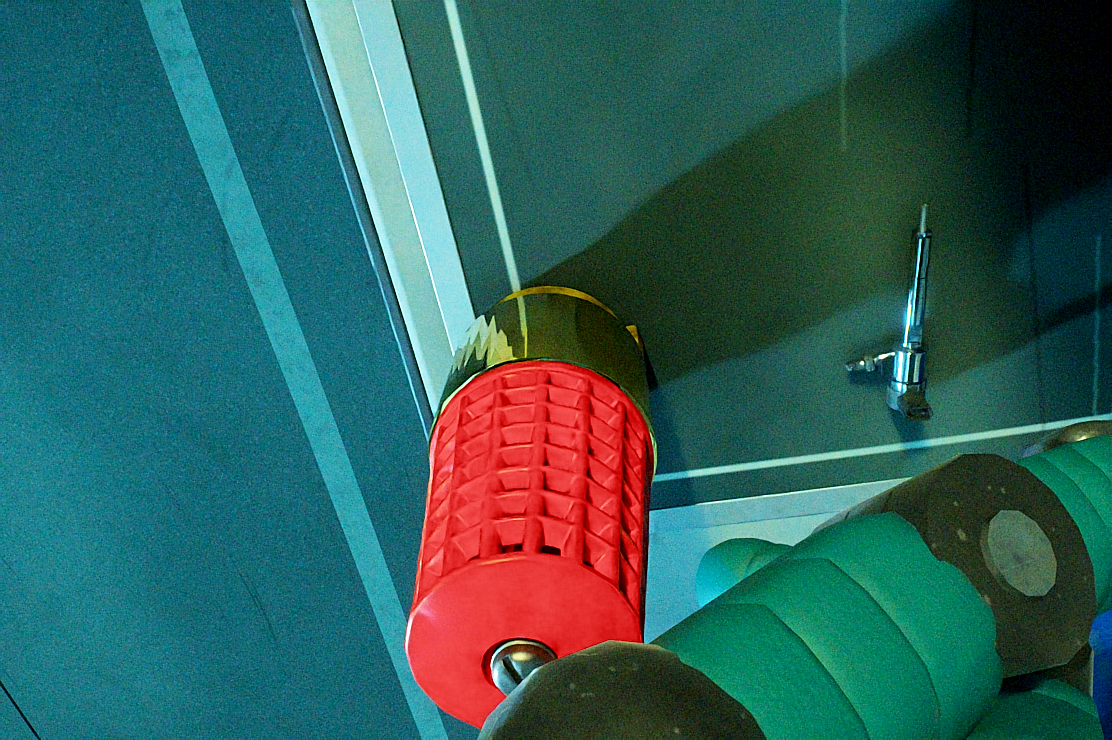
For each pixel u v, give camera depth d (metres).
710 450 0.220
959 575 0.051
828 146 0.183
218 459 1.333
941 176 0.185
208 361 1.252
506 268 0.199
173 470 1.345
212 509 1.379
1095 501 0.061
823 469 0.222
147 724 1.628
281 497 1.363
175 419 1.301
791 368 0.208
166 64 1.058
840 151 0.184
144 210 1.148
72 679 1.579
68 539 1.420
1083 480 0.061
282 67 1.055
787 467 0.222
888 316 0.201
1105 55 0.172
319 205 1.135
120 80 1.069
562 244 0.195
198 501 1.372
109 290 1.204
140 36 1.043
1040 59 0.173
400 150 0.187
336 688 1.560
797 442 0.218
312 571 1.433
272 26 1.033
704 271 0.197
